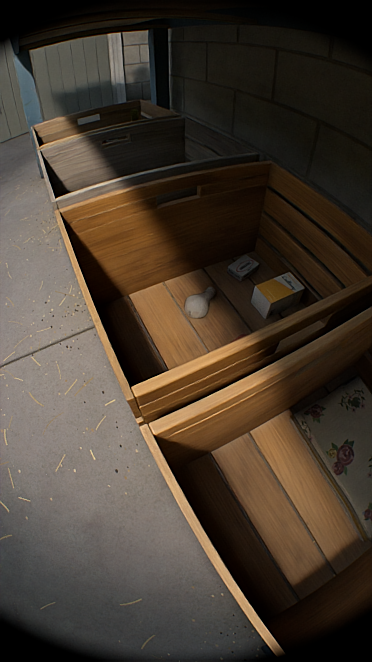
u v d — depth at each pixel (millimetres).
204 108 1025
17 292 792
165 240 675
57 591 375
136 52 1687
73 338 700
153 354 664
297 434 554
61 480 513
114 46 1499
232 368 364
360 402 545
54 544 435
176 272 778
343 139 574
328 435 511
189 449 420
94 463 537
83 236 564
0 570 382
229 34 637
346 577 340
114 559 427
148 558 431
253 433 560
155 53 914
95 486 510
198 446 432
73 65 1493
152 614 360
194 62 886
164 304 742
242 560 418
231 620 348
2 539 426
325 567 389
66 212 503
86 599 372
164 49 908
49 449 549
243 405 352
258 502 482
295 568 397
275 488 495
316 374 445
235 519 466
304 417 535
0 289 802
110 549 439
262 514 468
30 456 537
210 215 673
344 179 645
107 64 1601
